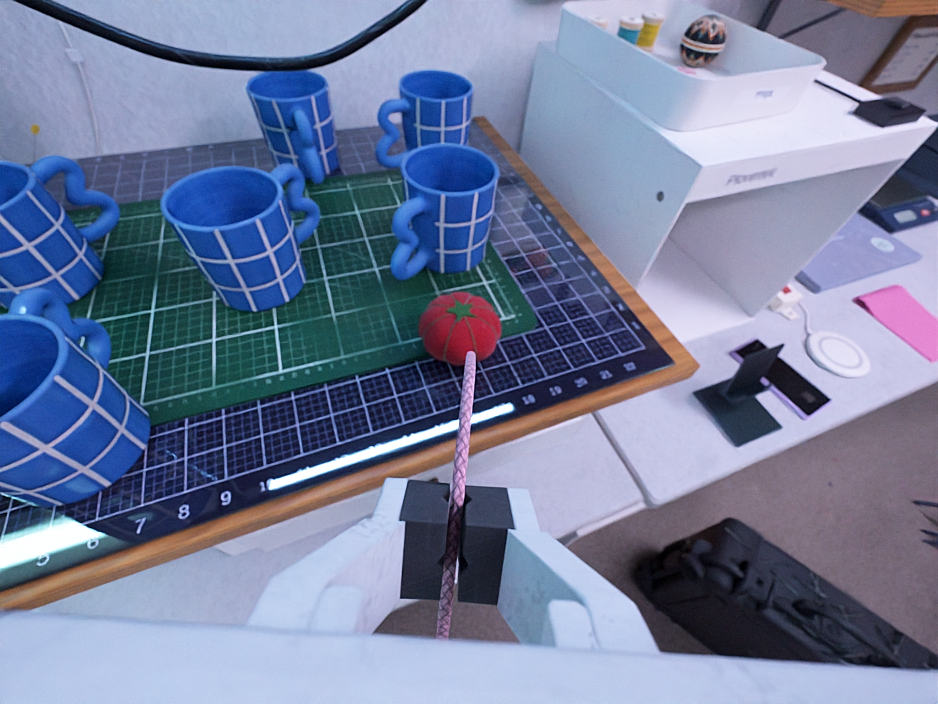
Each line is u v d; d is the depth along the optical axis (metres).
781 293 0.758
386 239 0.437
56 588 0.240
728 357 0.696
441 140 0.477
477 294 0.396
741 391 0.600
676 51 0.558
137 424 0.276
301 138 0.426
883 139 0.454
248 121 0.546
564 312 0.392
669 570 0.968
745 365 0.558
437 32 0.547
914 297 0.822
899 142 0.471
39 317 0.234
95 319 0.349
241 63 0.289
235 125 0.544
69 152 0.501
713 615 0.899
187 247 0.310
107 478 0.261
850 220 0.942
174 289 0.375
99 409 0.241
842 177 0.569
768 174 0.425
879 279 0.850
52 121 0.474
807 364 0.698
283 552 0.475
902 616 1.125
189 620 0.431
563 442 0.575
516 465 0.556
